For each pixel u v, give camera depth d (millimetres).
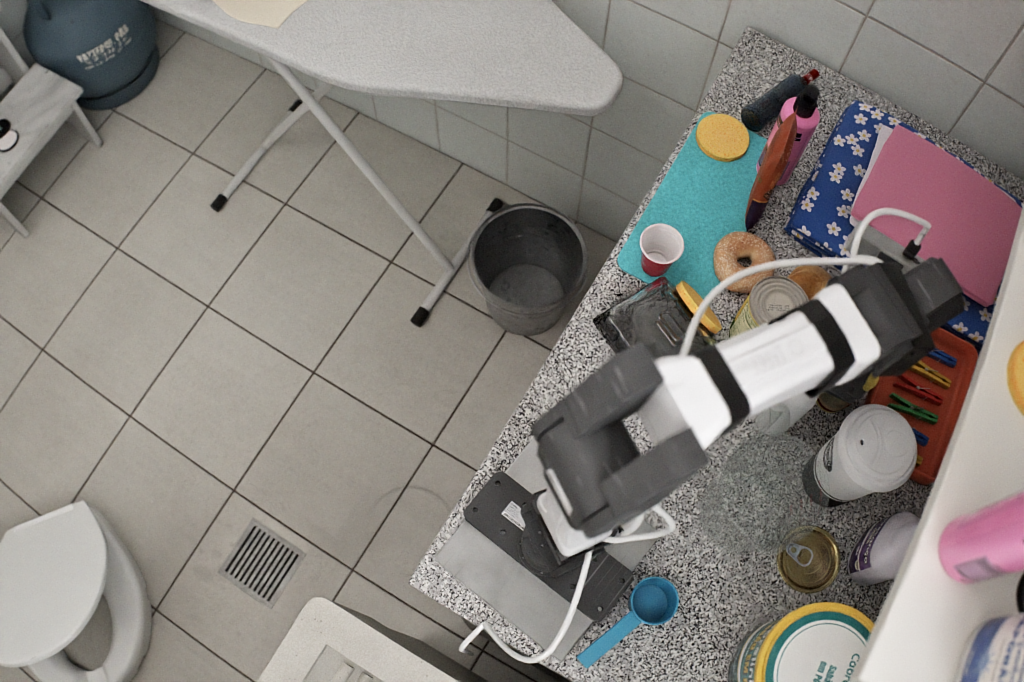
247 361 1997
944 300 655
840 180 1109
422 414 1948
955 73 1094
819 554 963
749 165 1151
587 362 1053
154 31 2203
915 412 1010
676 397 549
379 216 2131
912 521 851
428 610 1792
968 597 540
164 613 1784
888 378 1038
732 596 949
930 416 1012
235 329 2026
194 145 2220
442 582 960
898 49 1125
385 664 927
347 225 2123
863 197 1058
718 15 1284
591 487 582
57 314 2046
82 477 1895
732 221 1119
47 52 1991
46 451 1917
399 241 2105
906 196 1059
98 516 1812
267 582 1811
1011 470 572
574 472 590
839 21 1150
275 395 1966
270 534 1849
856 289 616
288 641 935
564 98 1196
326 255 2094
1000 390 595
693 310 1003
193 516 1864
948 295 655
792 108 1013
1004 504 475
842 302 609
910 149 1086
